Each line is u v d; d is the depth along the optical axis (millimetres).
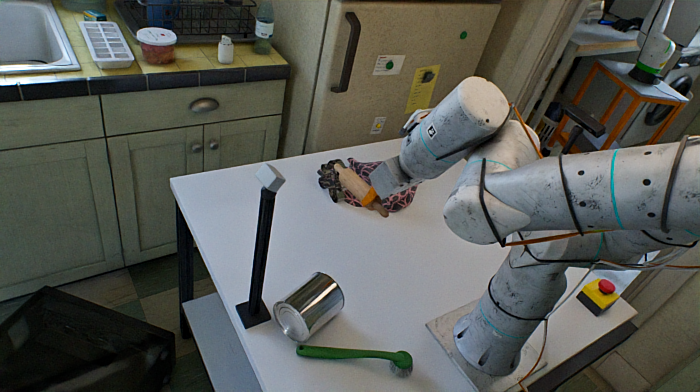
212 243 1134
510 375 1017
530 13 1930
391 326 1060
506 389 988
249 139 1741
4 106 1213
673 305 1716
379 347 1011
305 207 1308
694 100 3748
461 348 1031
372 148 1621
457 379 993
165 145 1557
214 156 1690
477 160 718
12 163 1315
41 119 1282
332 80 1535
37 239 1518
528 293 870
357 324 1044
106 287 1820
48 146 1339
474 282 1226
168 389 1575
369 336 1027
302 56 1611
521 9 1959
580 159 596
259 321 984
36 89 1207
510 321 924
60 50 1346
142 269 1919
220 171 1349
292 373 923
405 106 1832
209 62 1497
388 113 1801
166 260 1979
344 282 1129
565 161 607
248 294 1043
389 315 1083
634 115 3540
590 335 1172
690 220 518
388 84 1697
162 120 1484
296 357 951
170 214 1760
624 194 545
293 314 938
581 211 582
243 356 1476
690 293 1660
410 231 1327
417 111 856
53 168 1397
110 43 1389
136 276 1887
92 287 1807
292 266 1133
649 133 3926
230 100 1577
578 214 587
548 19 1858
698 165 501
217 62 1509
